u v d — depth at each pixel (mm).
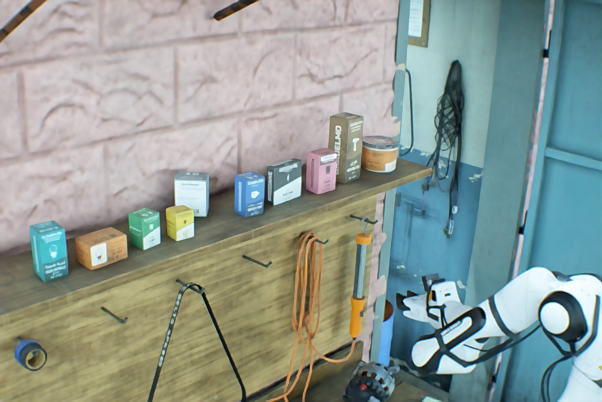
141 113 1554
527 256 3129
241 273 1856
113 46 1459
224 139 1748
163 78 1572
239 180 1618
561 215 3004
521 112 2969
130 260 1404
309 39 1869
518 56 2915
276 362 2067
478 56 3121
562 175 2958
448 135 3314
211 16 1618
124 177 1573
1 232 1383
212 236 1527
